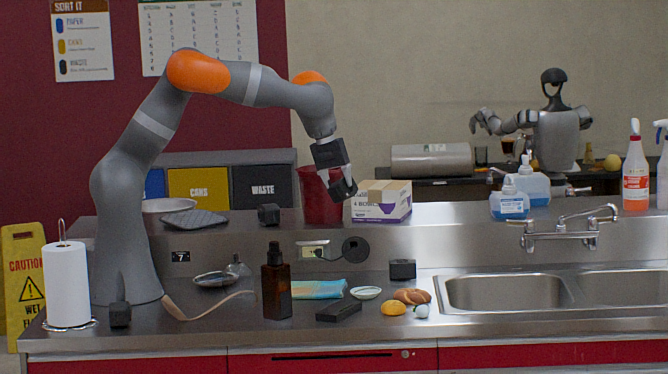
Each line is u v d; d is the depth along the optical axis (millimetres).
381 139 7256
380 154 7271
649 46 7142
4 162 7309
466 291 4488
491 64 7172
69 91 7232
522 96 7202
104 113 7251
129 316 4076
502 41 7149
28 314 7017
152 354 4031
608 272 4473
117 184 4244
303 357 4169
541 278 4473
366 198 4635
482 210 4760
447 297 4243
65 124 7265
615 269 4483
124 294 4319
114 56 7193
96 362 4038
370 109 7226
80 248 4076
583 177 6831
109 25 7158
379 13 7131
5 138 7284
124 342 4002
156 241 4602
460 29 7140
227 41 7165
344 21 7141
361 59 7177
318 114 4327
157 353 4046
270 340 3994
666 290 4472
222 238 4596
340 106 7226
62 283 4061
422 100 7213
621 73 7171
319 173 4465
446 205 4867
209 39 7164
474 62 7172
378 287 4398
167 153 7248
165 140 4310
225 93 4290
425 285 4397
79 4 7140
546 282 4466
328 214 4641
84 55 7189
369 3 7122
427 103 7216
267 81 4308
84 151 7291
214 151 7246
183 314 4081
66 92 7233
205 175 6890
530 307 4493
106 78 7211
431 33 7146
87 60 7194
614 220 4348
